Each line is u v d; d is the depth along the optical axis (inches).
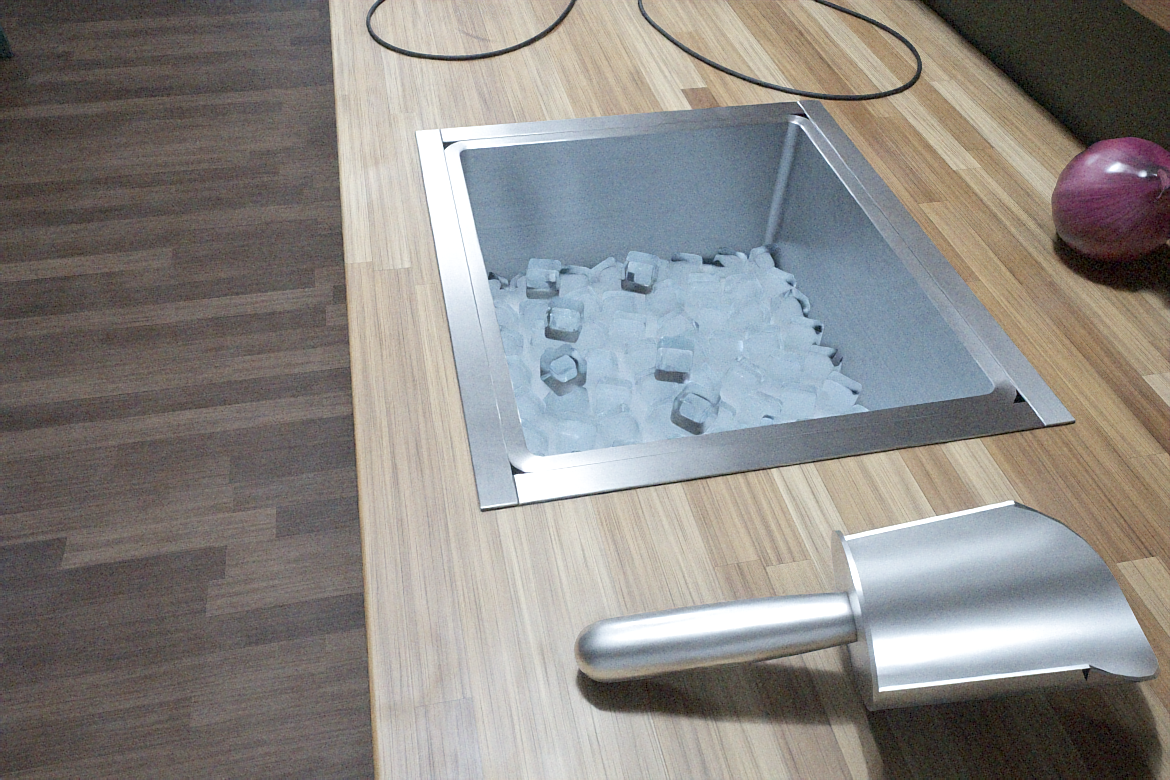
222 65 106.51
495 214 27.56
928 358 22.13
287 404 68.98
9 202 86.15
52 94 100.61
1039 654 14.40
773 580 16.11
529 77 28.97
